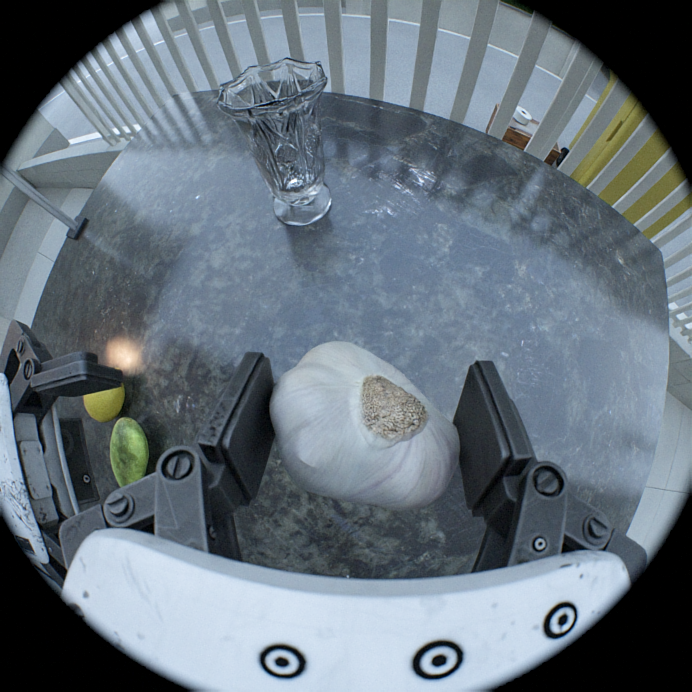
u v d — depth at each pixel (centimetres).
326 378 9.1
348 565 35.4
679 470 99.6
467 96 50.1
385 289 43.2
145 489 5.7
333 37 44.1
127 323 44.4
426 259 43.9
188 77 62.0
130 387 42.1
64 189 182.2
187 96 58.5
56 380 7.7
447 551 35.1
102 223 50.0
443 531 35.9
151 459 39.6
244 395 7.8
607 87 73.2
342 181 47.5
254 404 8.3
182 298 44.6
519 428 6.3
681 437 106.0
